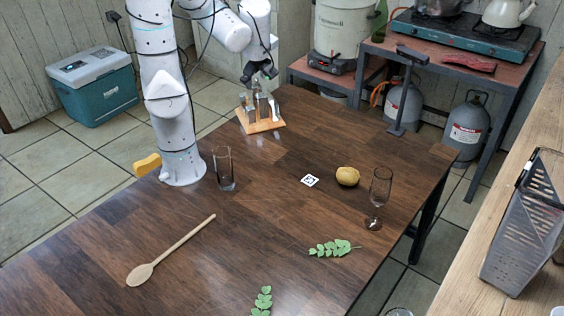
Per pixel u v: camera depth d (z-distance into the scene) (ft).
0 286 3.572
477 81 6.119
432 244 6.708
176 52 3.527
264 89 10.295
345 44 7.785
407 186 4.496
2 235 6.912
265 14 4.016
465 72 6.184
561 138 4.116
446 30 6.748
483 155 6.713
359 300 5.946
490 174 7.995
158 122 4.038
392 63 8.903
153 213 4.216
